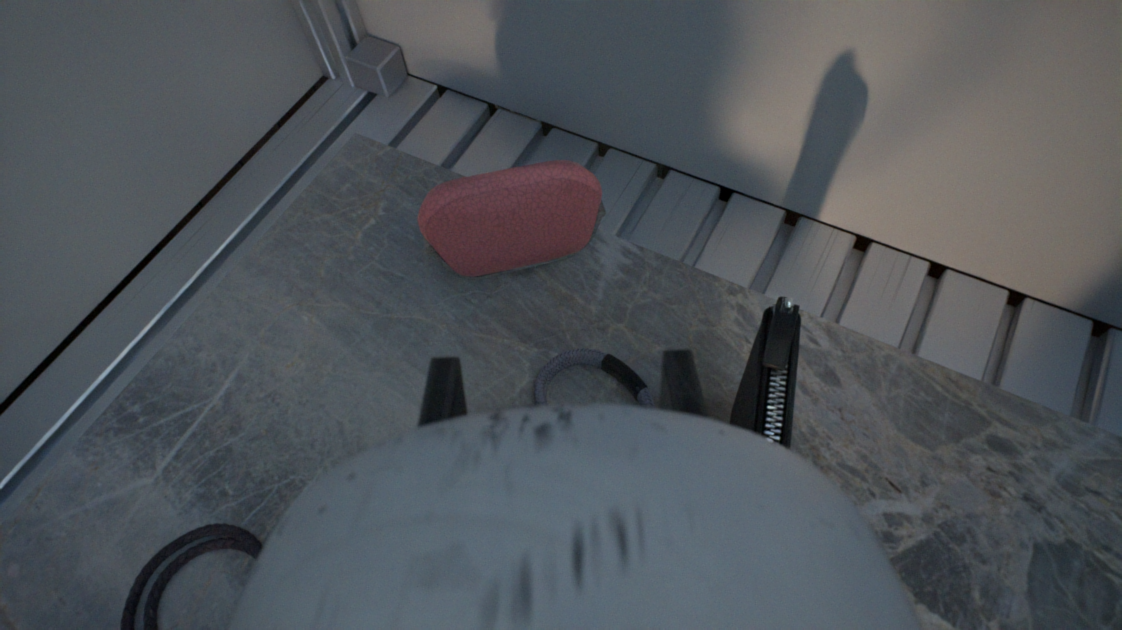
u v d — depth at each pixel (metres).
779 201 0.445
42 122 0.371
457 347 0.411
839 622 0.060
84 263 0.424
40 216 0.390
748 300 0.415
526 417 0.075
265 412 0.398
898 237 0.421
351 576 0.062
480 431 0.074
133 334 0.431
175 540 0.360
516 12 0.428
